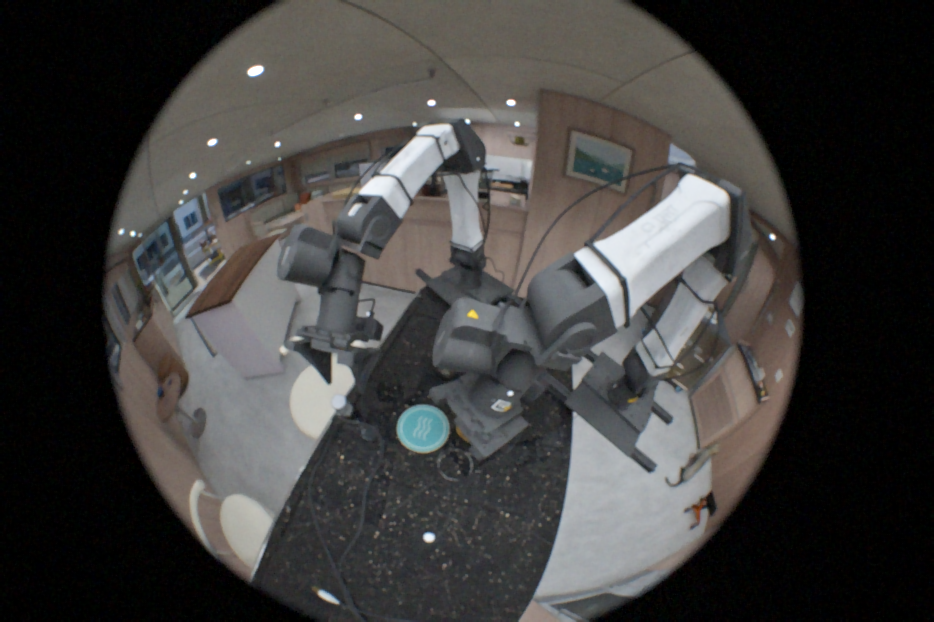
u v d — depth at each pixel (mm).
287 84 409
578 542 512
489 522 211
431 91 1058
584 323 144
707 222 83
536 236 1452
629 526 460
